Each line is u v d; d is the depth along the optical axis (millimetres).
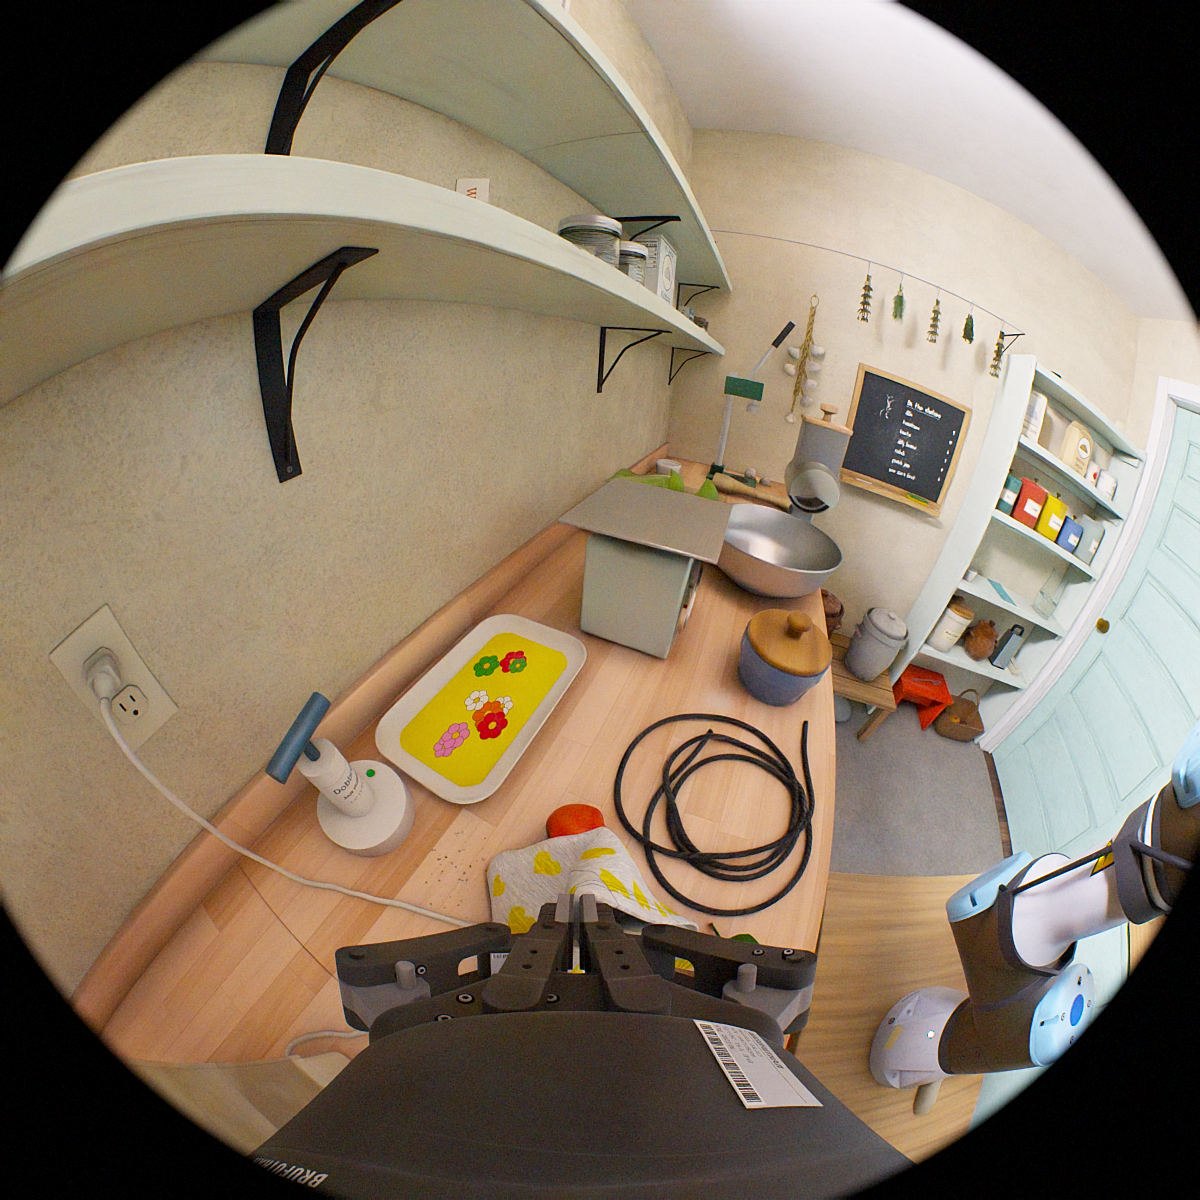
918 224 514
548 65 93
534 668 501
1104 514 479
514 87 124
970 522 915
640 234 522
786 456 1285
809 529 726
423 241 127
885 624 1161
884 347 878
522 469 596
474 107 149
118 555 118
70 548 77
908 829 921
